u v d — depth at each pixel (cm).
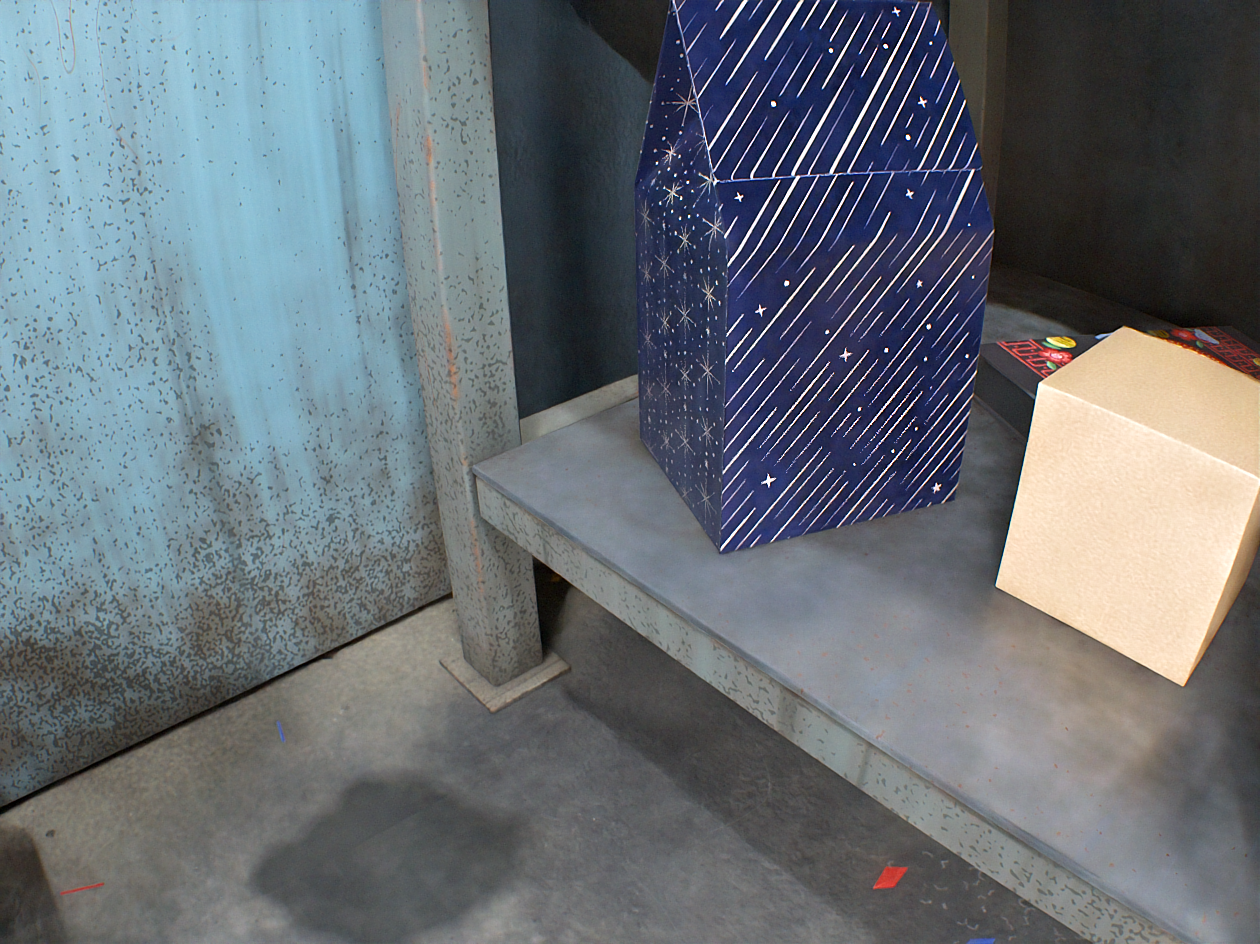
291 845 47.8
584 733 55.6
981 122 70.4
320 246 49.1
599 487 47.3
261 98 43.1
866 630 37.2
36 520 43.3
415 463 59.5
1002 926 41.6
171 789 50.7
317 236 48.7
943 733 32.0
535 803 50.9
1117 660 34.5
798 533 42.8
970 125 37.2
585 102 62.5
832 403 39.6
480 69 40.3
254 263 46.9
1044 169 73.8
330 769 53.0
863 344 38.5
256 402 50.3
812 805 50.0
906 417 41.3
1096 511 33.7
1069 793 28.9
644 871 46.7
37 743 47.3
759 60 34.9
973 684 34.1
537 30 57.4
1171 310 69.1
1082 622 35.9
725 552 42.0
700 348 39.5
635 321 74.4
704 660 39.2
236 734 55.2
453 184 42.1
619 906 44.8
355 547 58.9
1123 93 64.5
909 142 36.5
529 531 47.3
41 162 36.5
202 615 52.9
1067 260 75.7
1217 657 33.9
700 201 37.7
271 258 47.4
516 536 48.6
